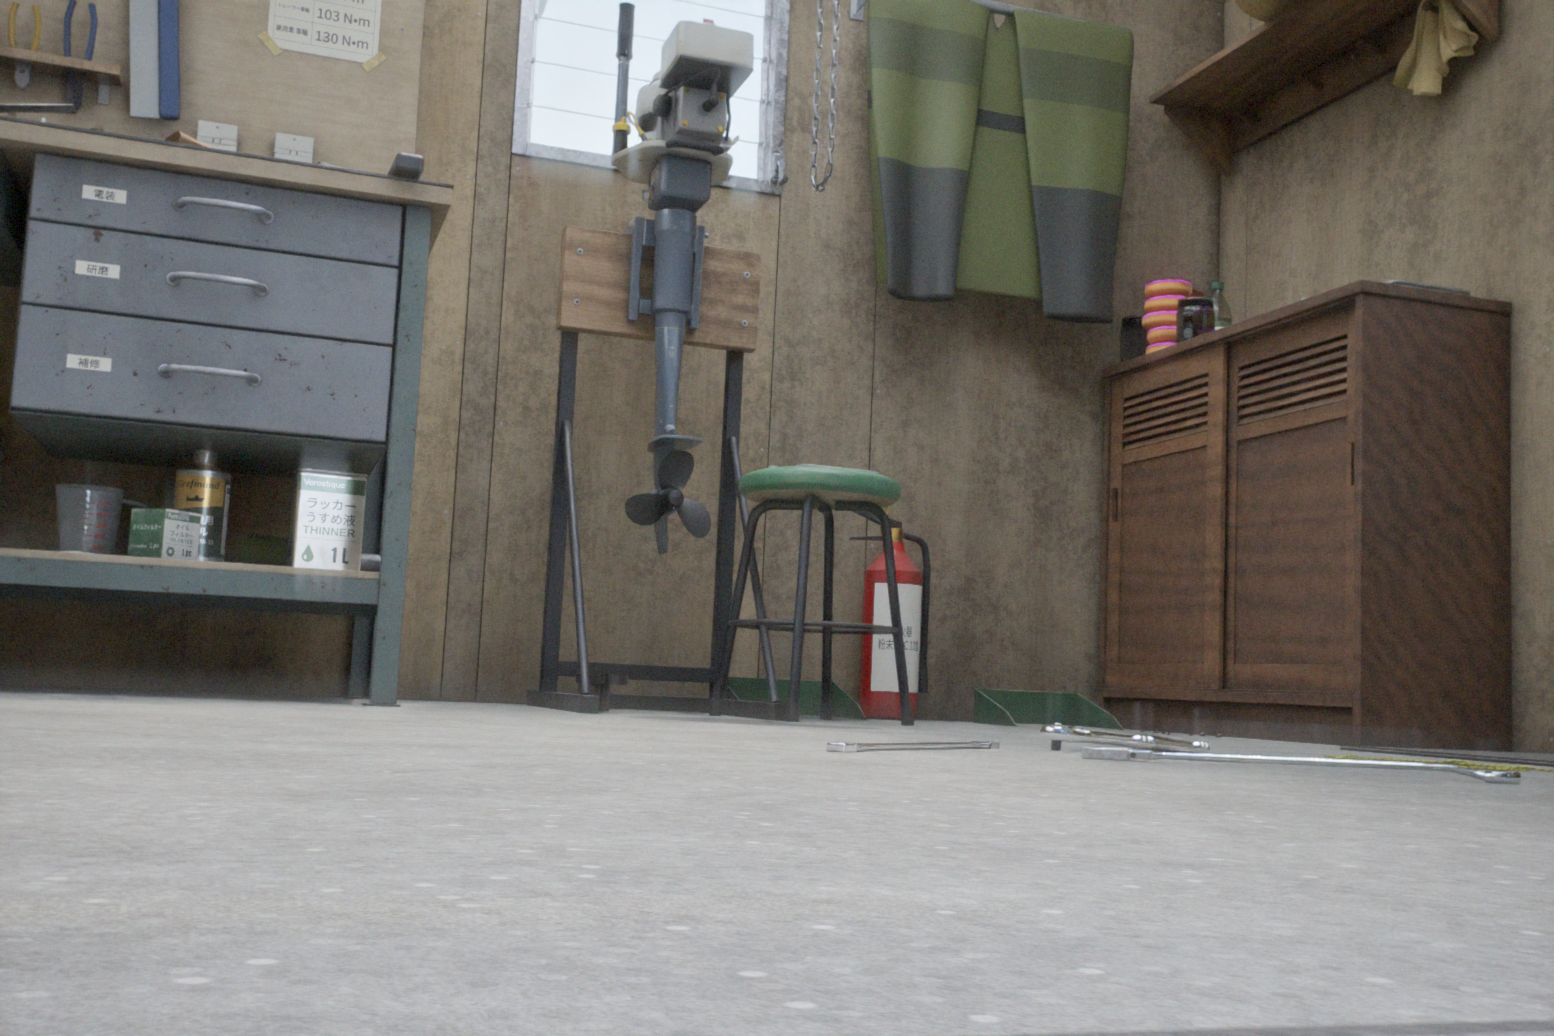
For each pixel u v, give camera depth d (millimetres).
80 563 2279
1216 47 3816
